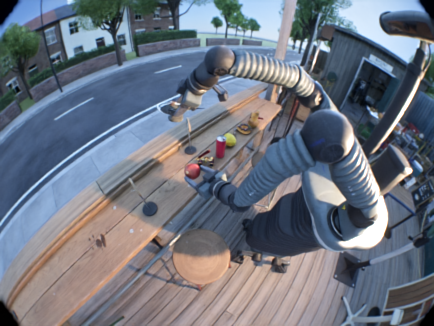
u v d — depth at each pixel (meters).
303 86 0.342
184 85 0.381
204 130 1.031
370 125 3.627
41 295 0.220
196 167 0.626
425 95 2.169
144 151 0.801
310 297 1.018
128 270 1.137
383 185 0.371
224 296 1.078
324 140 0.188
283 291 1.095
